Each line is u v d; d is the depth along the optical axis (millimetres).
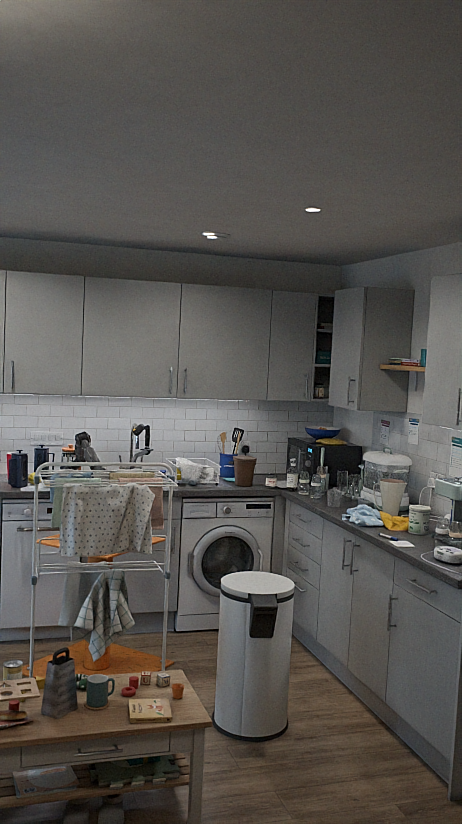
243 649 3508
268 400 5448
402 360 4382
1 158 2749
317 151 2451
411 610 3440
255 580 3626
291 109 2043
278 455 5509
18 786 2788
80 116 2196
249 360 5038
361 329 4499
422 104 1953
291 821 2940
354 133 2234
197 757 2838
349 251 4742
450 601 3156
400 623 3528
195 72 1804
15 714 2705
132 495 3194
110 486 3153
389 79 1789
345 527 3998
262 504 4894
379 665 3705
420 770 3350
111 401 5125
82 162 2751
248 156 2555
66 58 1754
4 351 4606
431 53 1626
